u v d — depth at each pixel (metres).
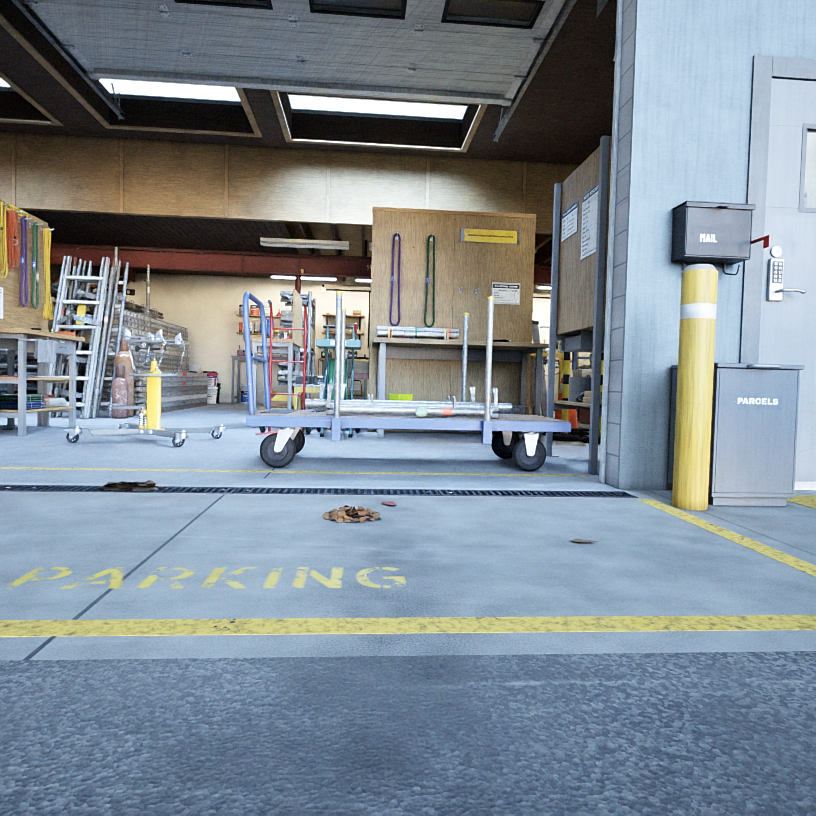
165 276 11.671
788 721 0.936
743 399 2.631
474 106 6.425
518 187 7.640
